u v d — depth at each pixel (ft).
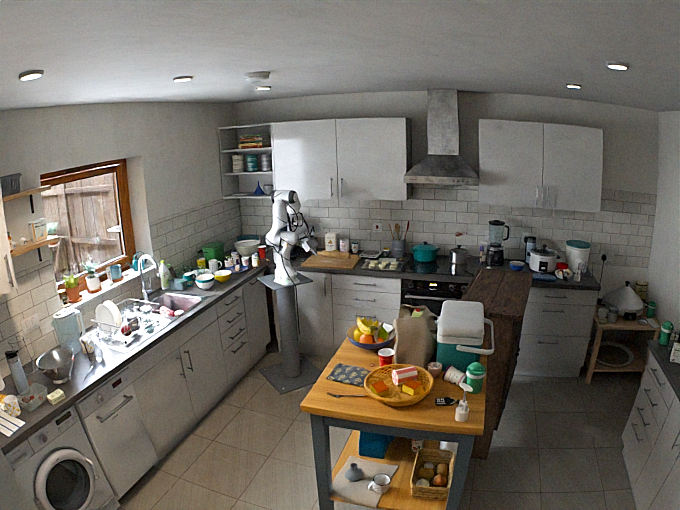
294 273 11.090
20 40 2.496
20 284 6.434
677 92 5.535
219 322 10.400
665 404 5.552
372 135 11.484
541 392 10.413
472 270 11.338
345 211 13.456
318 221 13.831
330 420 6.075
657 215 10.126
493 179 10.802
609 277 11.358
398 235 12.550
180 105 10.928
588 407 9.377
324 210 13.665
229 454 8.734
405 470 7.182
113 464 6.541
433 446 7.787
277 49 5.276
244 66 6.422
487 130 10.488
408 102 11.938
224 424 9.823
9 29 2.139
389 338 7.249
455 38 4.628
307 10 3.496
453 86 10.121
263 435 9.465
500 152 10.542
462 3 3.167
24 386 5.432
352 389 6.339
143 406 7.613
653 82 5.264
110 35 3.267
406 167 11.484
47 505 4.730
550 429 8.850
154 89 7.646
